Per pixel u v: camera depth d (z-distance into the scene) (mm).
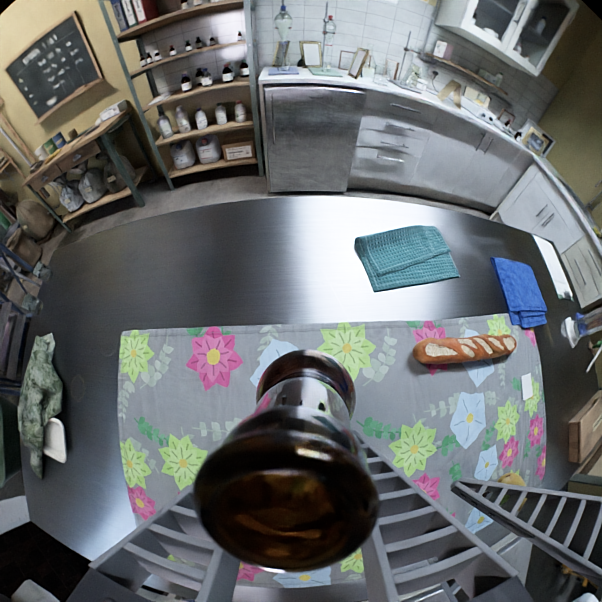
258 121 1169
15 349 798
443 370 296
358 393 286
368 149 1209
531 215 1093
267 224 382
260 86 779
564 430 230
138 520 191
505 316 331
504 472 221
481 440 251
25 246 1140
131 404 265
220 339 308
